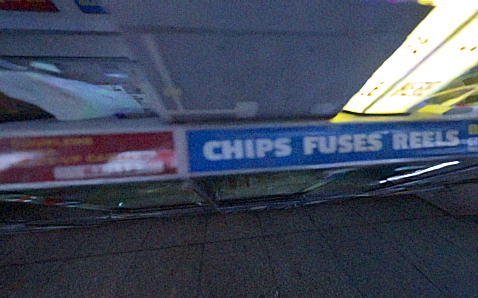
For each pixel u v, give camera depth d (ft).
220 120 0.975
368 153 0.929
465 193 3.193
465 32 0.631
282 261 2.527
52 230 3.126
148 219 3.370
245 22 0.511
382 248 2.717
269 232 3.039
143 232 3.063
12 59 13.498
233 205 2.272
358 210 3.565
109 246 2.795
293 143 0.875
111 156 0.772
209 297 2.098
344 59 0.670
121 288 2.201
